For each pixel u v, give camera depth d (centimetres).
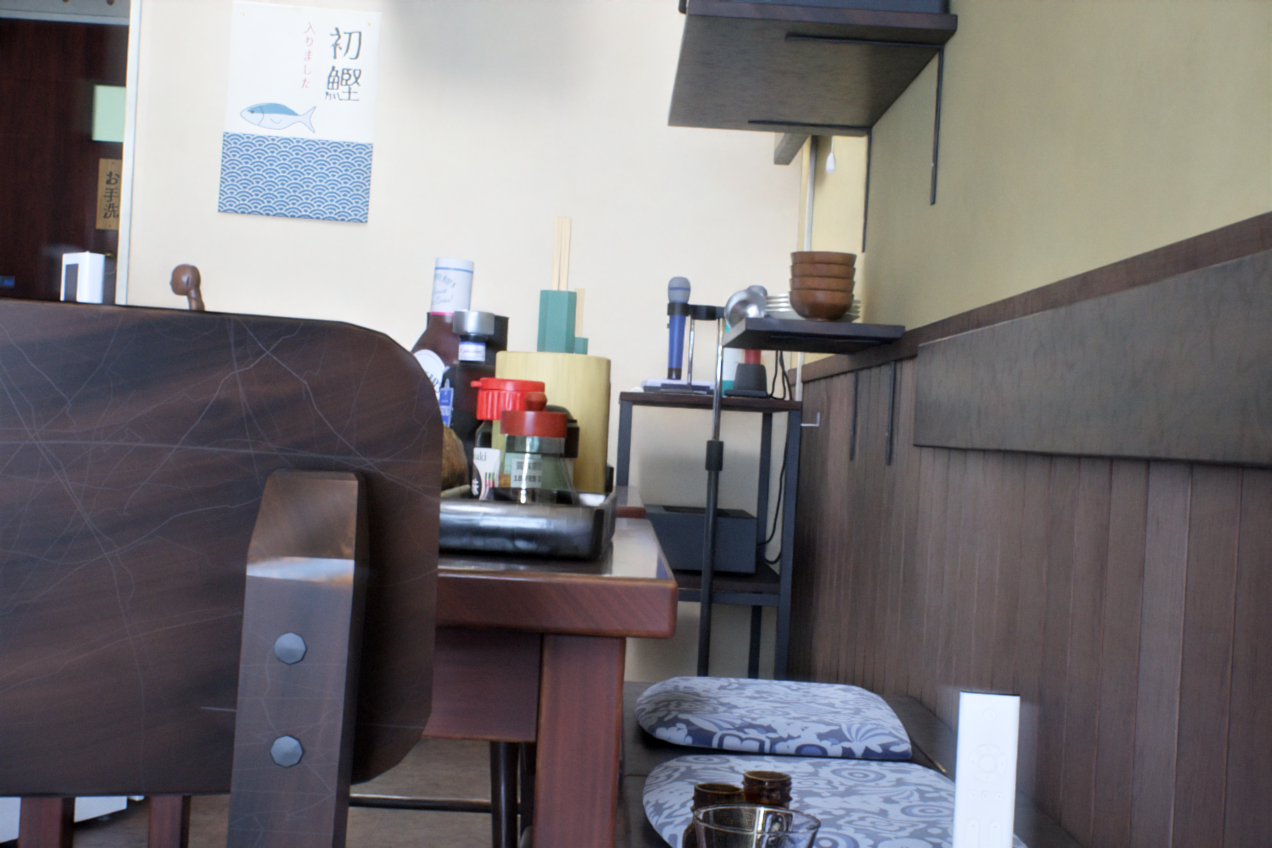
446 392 178.9
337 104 447.2
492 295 448.5
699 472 450.0
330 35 447.1
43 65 599.3
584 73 448.8
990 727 125.2
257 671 52.2
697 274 449.7
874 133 321.9
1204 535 133.1
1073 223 176.6
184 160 446.6
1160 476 144.4
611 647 92.0
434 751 425.4
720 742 194.0
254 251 447.1
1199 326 130.2
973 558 215.3
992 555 205.1
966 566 219.2
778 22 245.9
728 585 378.1
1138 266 151.2
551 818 92.0
